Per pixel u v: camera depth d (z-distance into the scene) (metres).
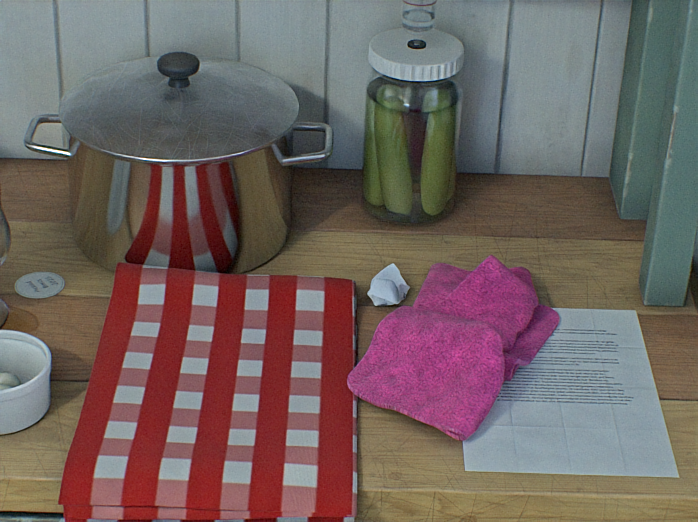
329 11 1.574
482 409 1.278
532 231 1.562
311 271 1.486
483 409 1.279
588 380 1.351
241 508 1.190
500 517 1.235
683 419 1.309
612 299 1.461
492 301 1.403
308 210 1.584
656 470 1.251
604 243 1.547
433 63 1.475
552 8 1.567
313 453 1.238
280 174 1.464
